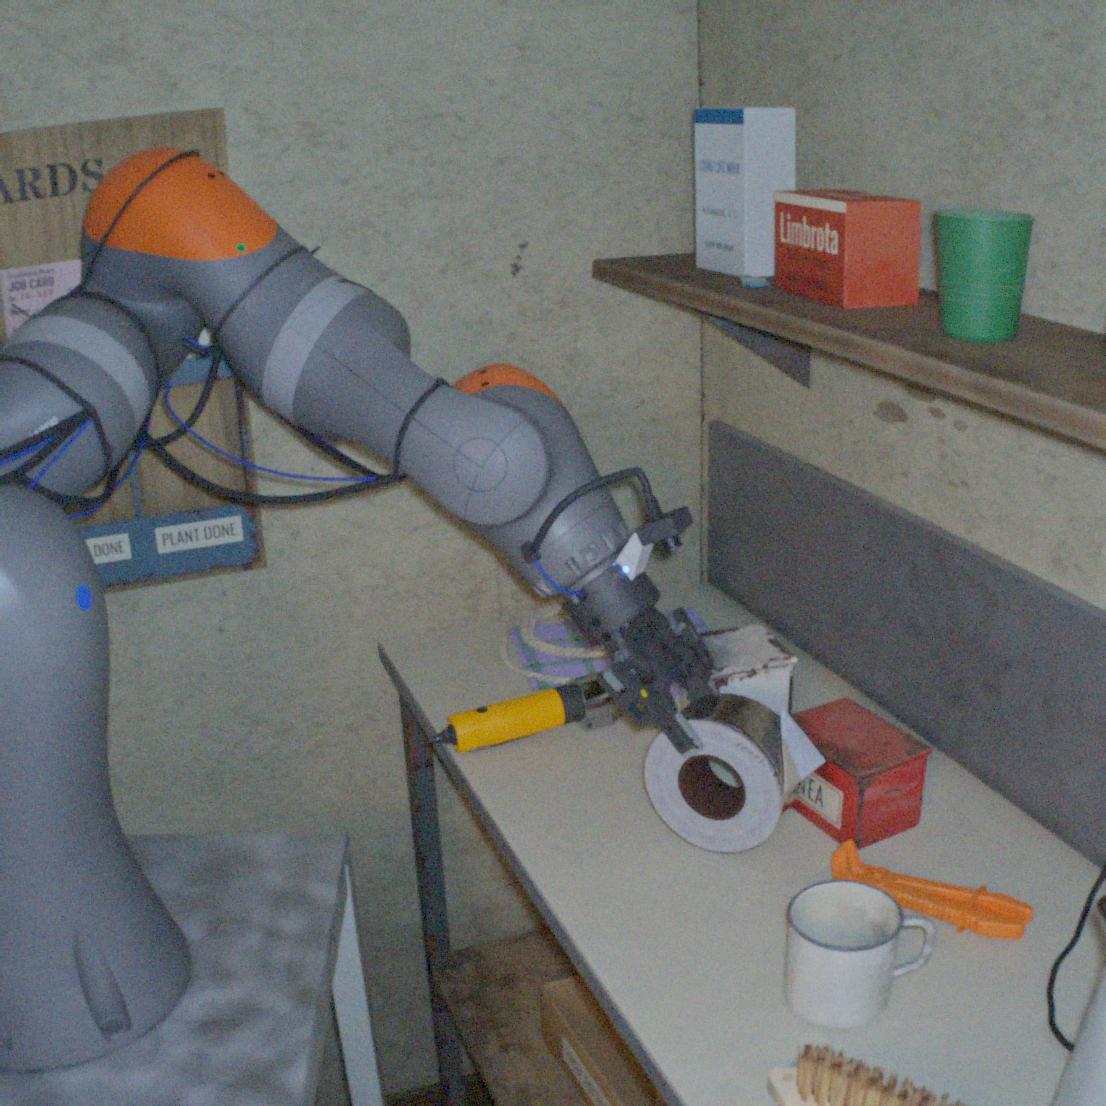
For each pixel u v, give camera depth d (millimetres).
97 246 1051
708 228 1235
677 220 1534
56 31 1200
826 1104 758
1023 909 936
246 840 1192
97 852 907
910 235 1014
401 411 1001
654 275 1221
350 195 1380
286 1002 965
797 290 1092
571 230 1489
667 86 1471
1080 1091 616
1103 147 895
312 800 1613
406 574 1558
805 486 1389
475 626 1552
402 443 1004
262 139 1322
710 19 1427
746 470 1512
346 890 1179
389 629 1574
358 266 1410
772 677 1212
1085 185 923
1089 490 985
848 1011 840
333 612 1539
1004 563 1093
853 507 1303
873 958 826
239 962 1013
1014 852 1042
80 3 1199
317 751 1593
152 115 1264
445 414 991
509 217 1456
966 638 1151
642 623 1070
